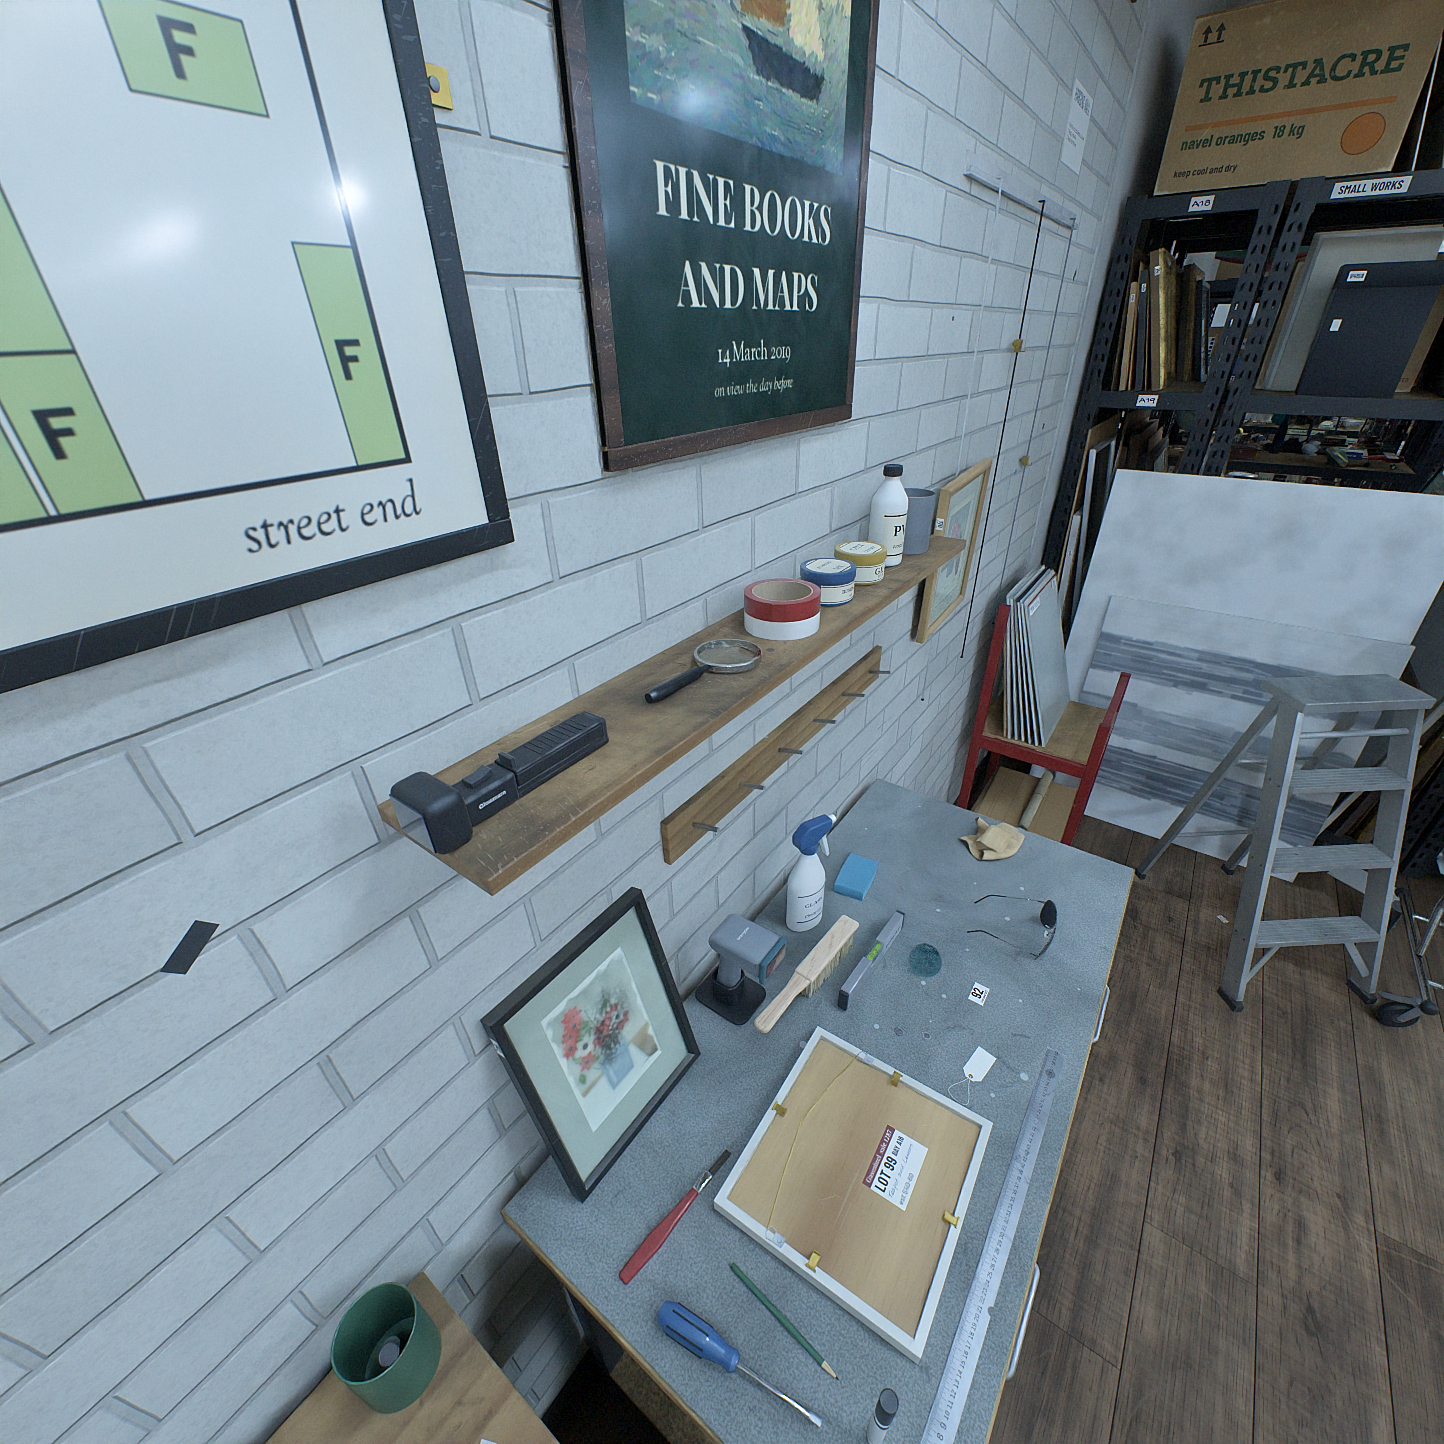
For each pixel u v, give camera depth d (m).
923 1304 0.742
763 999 1.111
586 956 0.850
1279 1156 1.632
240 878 0.483
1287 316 2.204
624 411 0.643
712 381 0.735
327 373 0.425
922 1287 0.755
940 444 1.408
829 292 0.874
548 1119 0.799
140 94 0.321
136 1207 0.488
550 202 0.527
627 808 0.859
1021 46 1.164
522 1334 1.042
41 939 0.396
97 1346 0.493
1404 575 2.030
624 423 0.647
